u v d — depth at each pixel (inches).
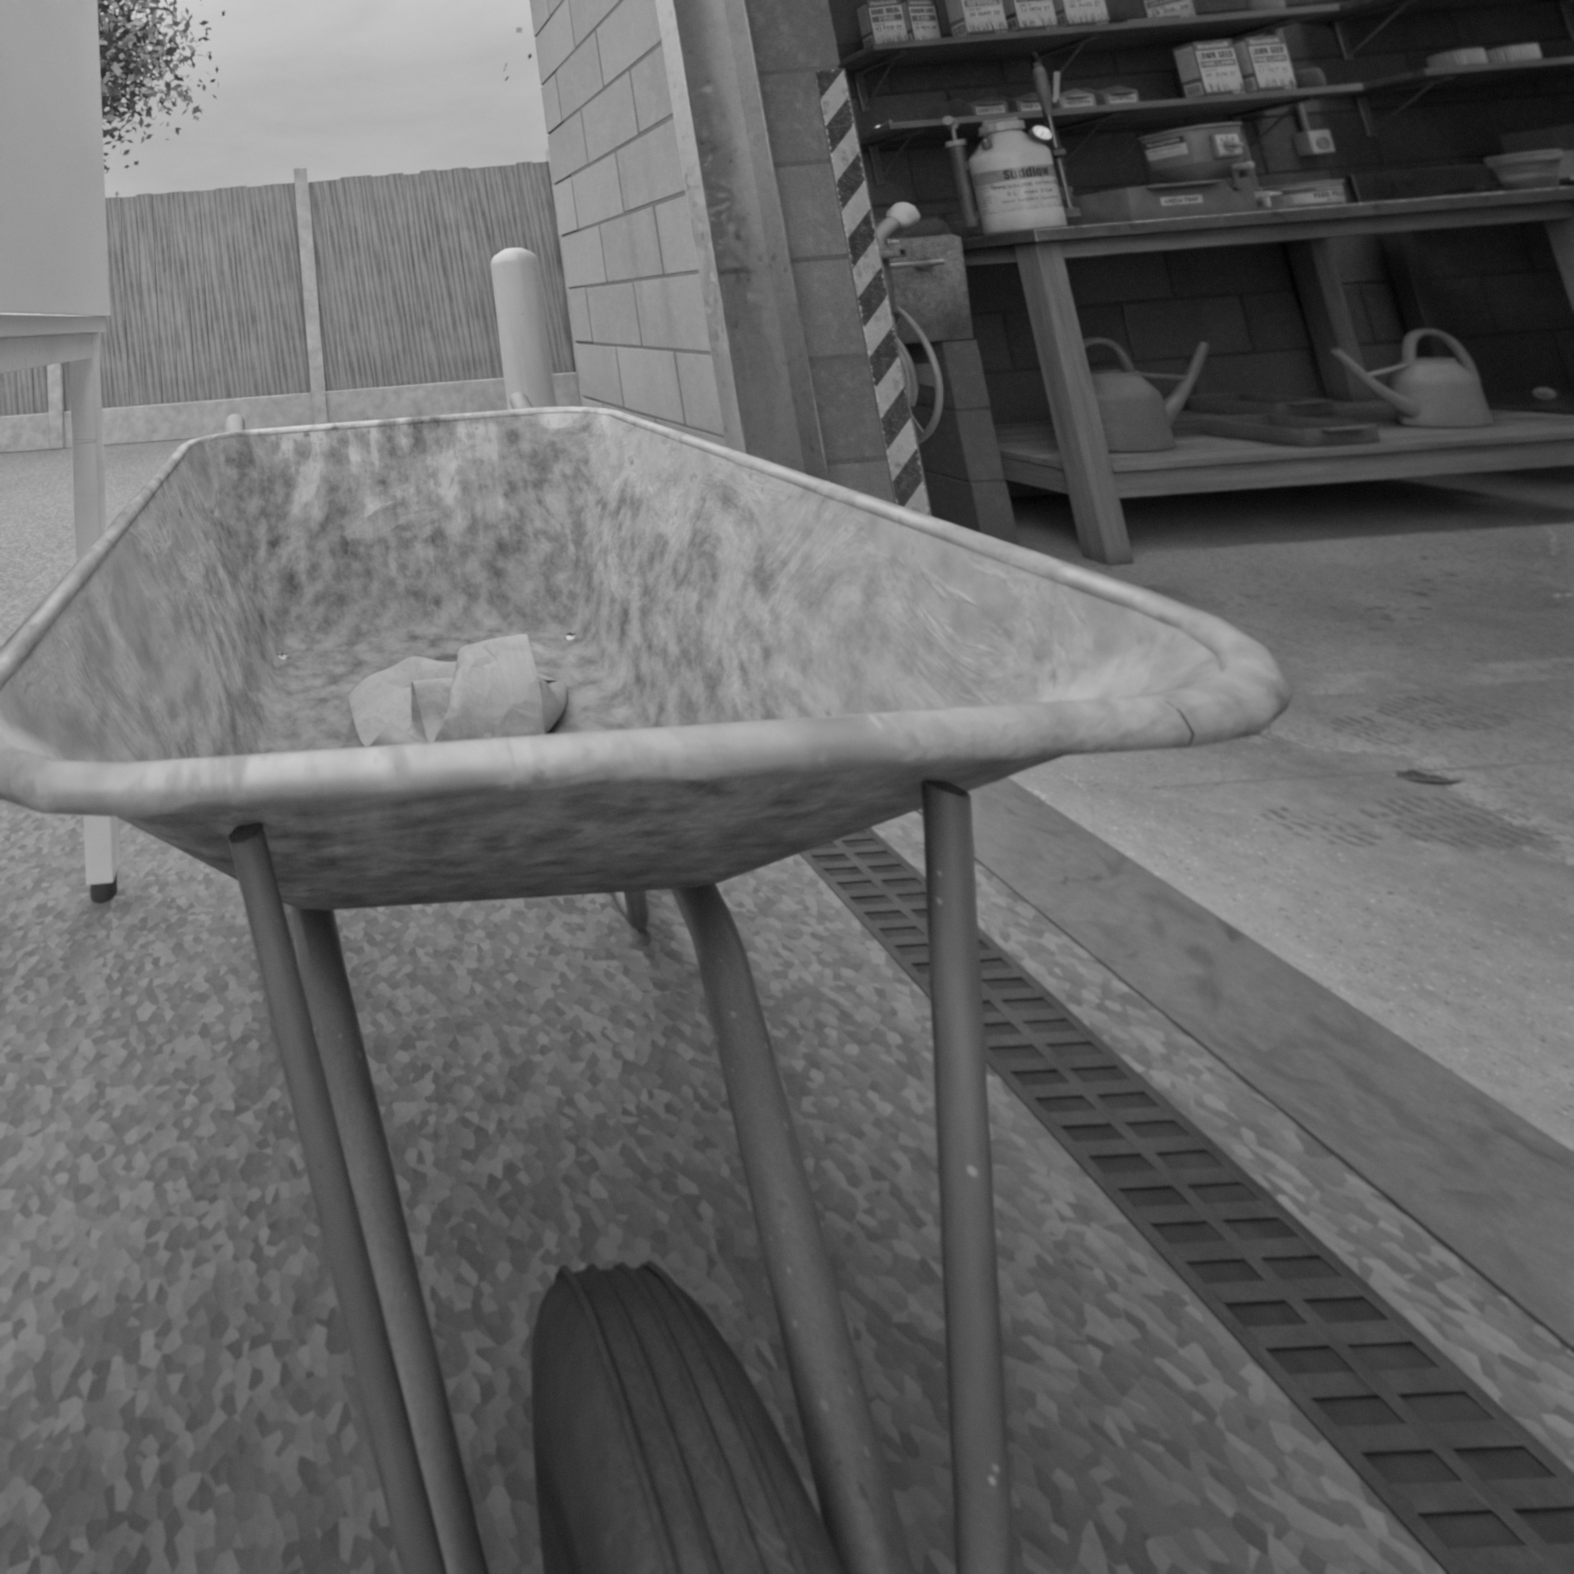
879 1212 23.97
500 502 41.52
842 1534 12.16
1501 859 35.35
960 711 10.25
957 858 11.90
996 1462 10.25
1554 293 98.11
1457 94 102.25
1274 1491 18.00
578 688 31.47
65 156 39.52
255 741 27.95
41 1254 24.60
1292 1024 28.51
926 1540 17.70
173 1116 28.61
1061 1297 21.67
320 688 33.23
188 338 212.10
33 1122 28.79
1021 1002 30.40
